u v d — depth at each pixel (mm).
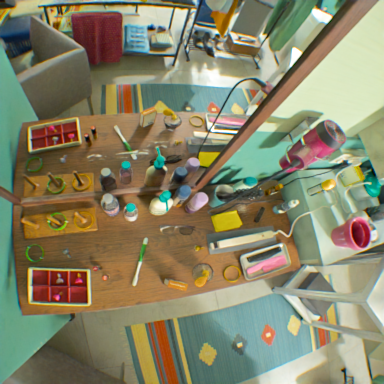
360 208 975
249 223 936
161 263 804
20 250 691
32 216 726
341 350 1580
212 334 1418
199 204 760
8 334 507
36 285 652
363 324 1714
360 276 1868
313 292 1210
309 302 1398
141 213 844
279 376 1401
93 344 1224
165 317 1394
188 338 1375
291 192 985
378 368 1443
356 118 550
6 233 662
